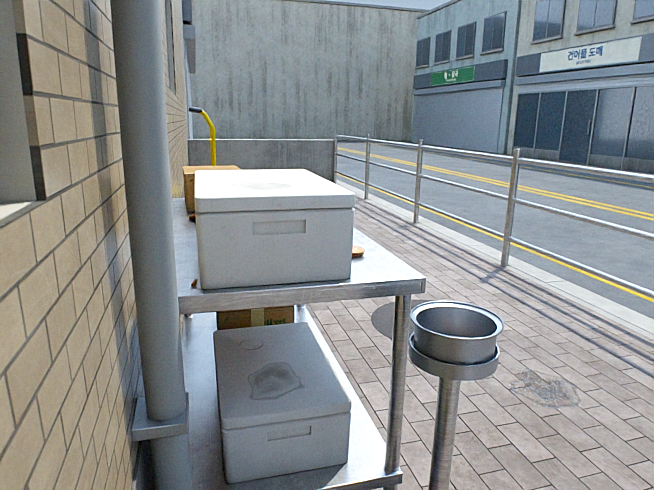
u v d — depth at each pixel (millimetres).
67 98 534
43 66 451
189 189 1687
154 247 788
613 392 1913
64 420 460
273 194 944
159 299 813
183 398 895
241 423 1105
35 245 408
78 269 548
